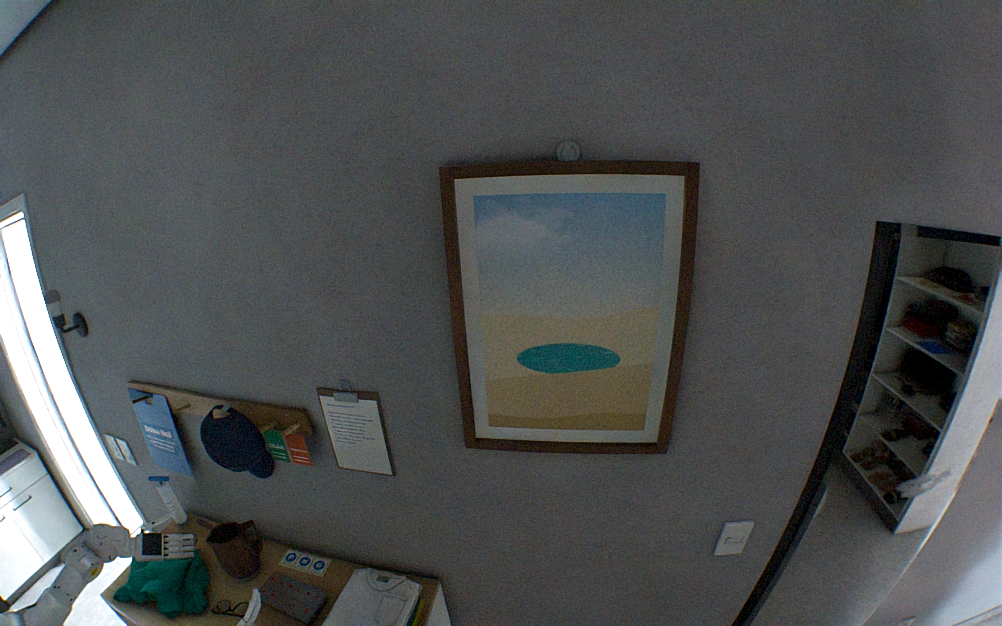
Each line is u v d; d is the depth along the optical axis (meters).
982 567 0.770
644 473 0.798
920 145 0.482
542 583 0.976
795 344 0.653
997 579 0.782
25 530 1.298
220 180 0.724
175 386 0.963
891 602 0.869
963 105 0.428
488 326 0.723
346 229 0.718
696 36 0.515
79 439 1.625
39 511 1.426
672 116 0.568
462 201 0.651
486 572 0.991
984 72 0.389
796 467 0.740
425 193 0.674
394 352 0.790
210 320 0.852
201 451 1.041
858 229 0.562
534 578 0.972
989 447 0.630
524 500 0.871
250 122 0.672
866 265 0.579
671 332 0.673
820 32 0.465
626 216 0.618
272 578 0.940
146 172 0.747
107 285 0.894
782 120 0.533
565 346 0.713
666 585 0.920
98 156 0.756
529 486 0.854
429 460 0.873
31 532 1.334
